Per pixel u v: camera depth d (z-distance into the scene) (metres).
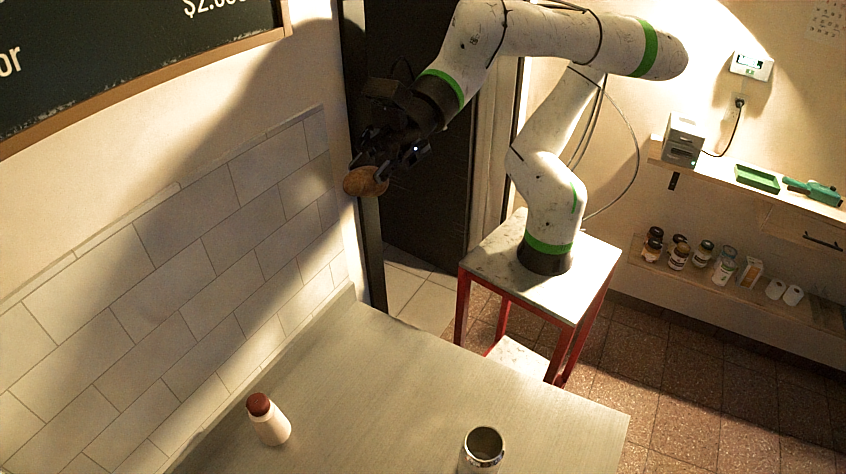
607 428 0.669
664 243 1.745
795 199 1.167
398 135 0.686
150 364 0.488
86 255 0.376
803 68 1.077
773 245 1.459
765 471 1.281
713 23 1.179
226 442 0.653
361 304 0.920
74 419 0.394
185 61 0.404
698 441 1.437
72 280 0.367
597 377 1.731
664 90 1.408
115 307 0.423
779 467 1.281
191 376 0.562
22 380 0.329
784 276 1.492
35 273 0.333
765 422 1.452
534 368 1.429
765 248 1.487
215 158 0.508
